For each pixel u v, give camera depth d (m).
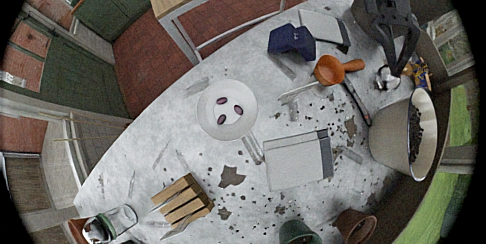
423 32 0.161
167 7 0.309
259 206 0.241
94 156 0.583
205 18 1.360
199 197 0.223
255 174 0.251
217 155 0.262
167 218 0.217
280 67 0.276
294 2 1.314
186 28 1.361
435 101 0.190
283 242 0.169
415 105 0.159
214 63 0.289
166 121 0.280
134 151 0.277
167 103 0.285
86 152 0.535
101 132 0.744
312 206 0.231
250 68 0.281
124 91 1.324
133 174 0.270
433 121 0.115
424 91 0.121
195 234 0.240
